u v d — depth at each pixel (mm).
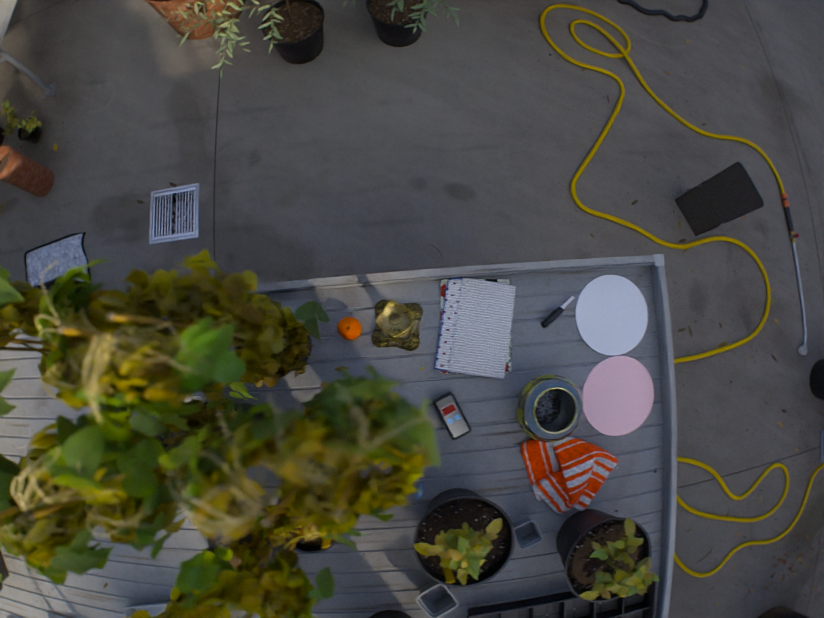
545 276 1381
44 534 437
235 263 2144
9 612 1290
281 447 450
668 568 1276
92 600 1303
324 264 2144
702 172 2182
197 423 1011
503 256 2148
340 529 630
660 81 2216
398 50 2217
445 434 1351
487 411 1355
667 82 2216
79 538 455
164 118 2195
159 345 499
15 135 2199
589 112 2198
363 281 1333
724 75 2226
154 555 585
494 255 2148
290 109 2195
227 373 539
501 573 1322
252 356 731
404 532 1331
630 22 2242
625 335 1367
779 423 2093
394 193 2166
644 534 1141
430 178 2171
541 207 2164
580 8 2225
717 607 2025
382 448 496
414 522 1333
